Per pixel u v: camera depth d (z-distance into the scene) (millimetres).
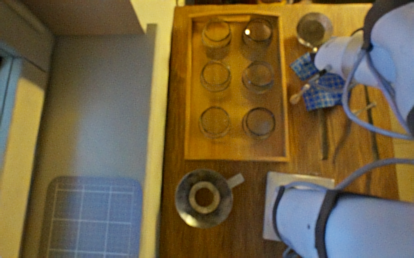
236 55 768
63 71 499
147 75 486
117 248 424
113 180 447
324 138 689
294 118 727
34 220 444
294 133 719
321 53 424
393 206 219
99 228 432
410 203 227
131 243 424
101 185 447
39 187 455
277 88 740
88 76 493
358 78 378
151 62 491
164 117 729
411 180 1481
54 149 468
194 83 758
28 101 410
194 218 648
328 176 690
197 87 755
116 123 471
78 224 436
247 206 687
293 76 752
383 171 684
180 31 804
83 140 468
